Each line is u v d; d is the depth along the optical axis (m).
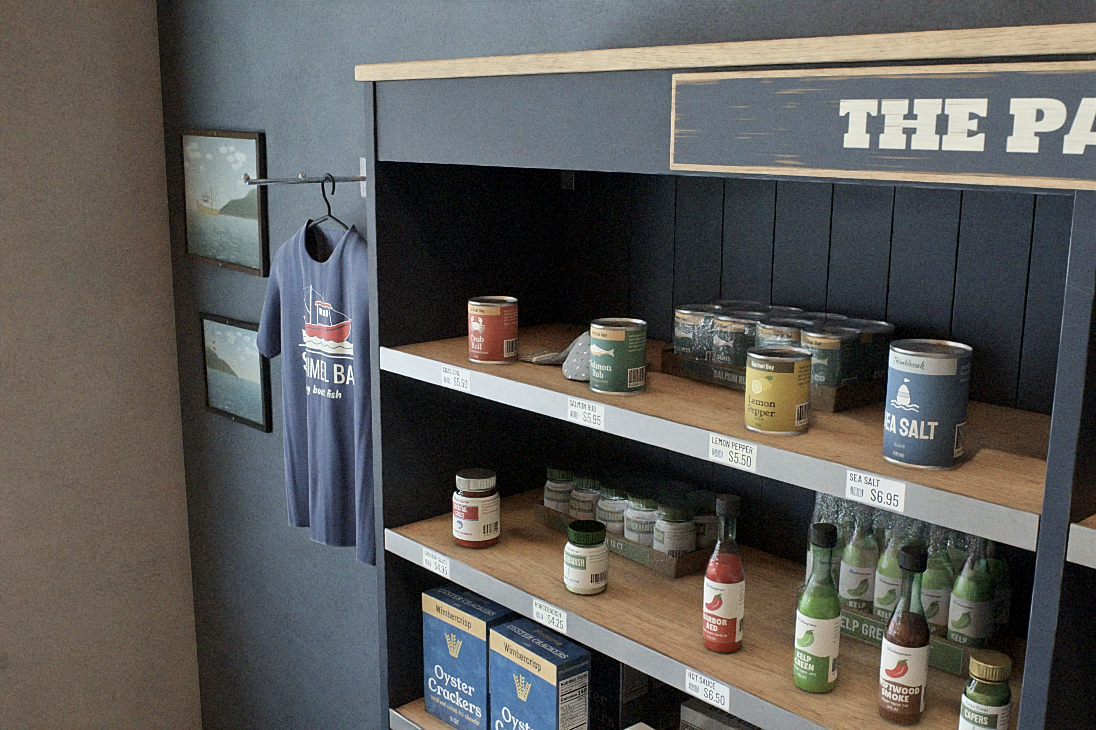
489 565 1.573
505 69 1.342
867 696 1.216
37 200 2.742
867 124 1.004
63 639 2.964
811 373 1.313
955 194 1.343
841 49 1.009
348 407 2.238
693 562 1.551
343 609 2.582
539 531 1.707
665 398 1.359
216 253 2.784
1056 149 0.884
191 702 3.255
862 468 1.085
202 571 3.132
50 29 2.697
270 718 2.946
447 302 1.719
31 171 2.721
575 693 1.526
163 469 3.081
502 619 1.649
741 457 1.175
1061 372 0.915
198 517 3.101
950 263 1.360
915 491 1.031
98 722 3.068
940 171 0.959
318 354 2.259
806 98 1.047
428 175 1.657
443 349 1.644
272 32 2.462
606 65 1.222
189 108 2.803
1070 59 0.879
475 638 1.649
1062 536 0.933
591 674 1.660
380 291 1.632
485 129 1.409
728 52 1.100
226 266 2.737
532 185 1.797
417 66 1.467
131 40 2.833
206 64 2.706
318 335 2.252
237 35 2.577
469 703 1.683
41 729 2.961
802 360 1.185
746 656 1.307
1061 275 1.263
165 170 2.949
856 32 1.424
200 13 2.694
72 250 2.819
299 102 2.420
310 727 2.786
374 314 1.642
